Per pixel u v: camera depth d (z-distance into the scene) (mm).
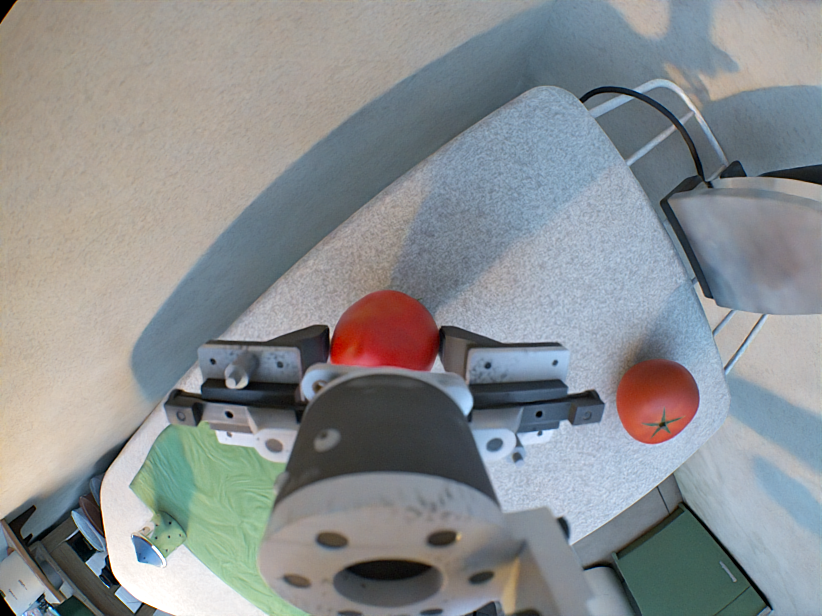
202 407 112
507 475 248
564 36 331
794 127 132
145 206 199
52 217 119
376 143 426
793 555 289
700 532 954
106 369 342
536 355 130
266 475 260
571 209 217
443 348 185
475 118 594
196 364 251
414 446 66
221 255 387
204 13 102
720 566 728
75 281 180
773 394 333
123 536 307
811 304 107
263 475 260
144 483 277
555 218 219
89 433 441
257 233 416
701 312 222
